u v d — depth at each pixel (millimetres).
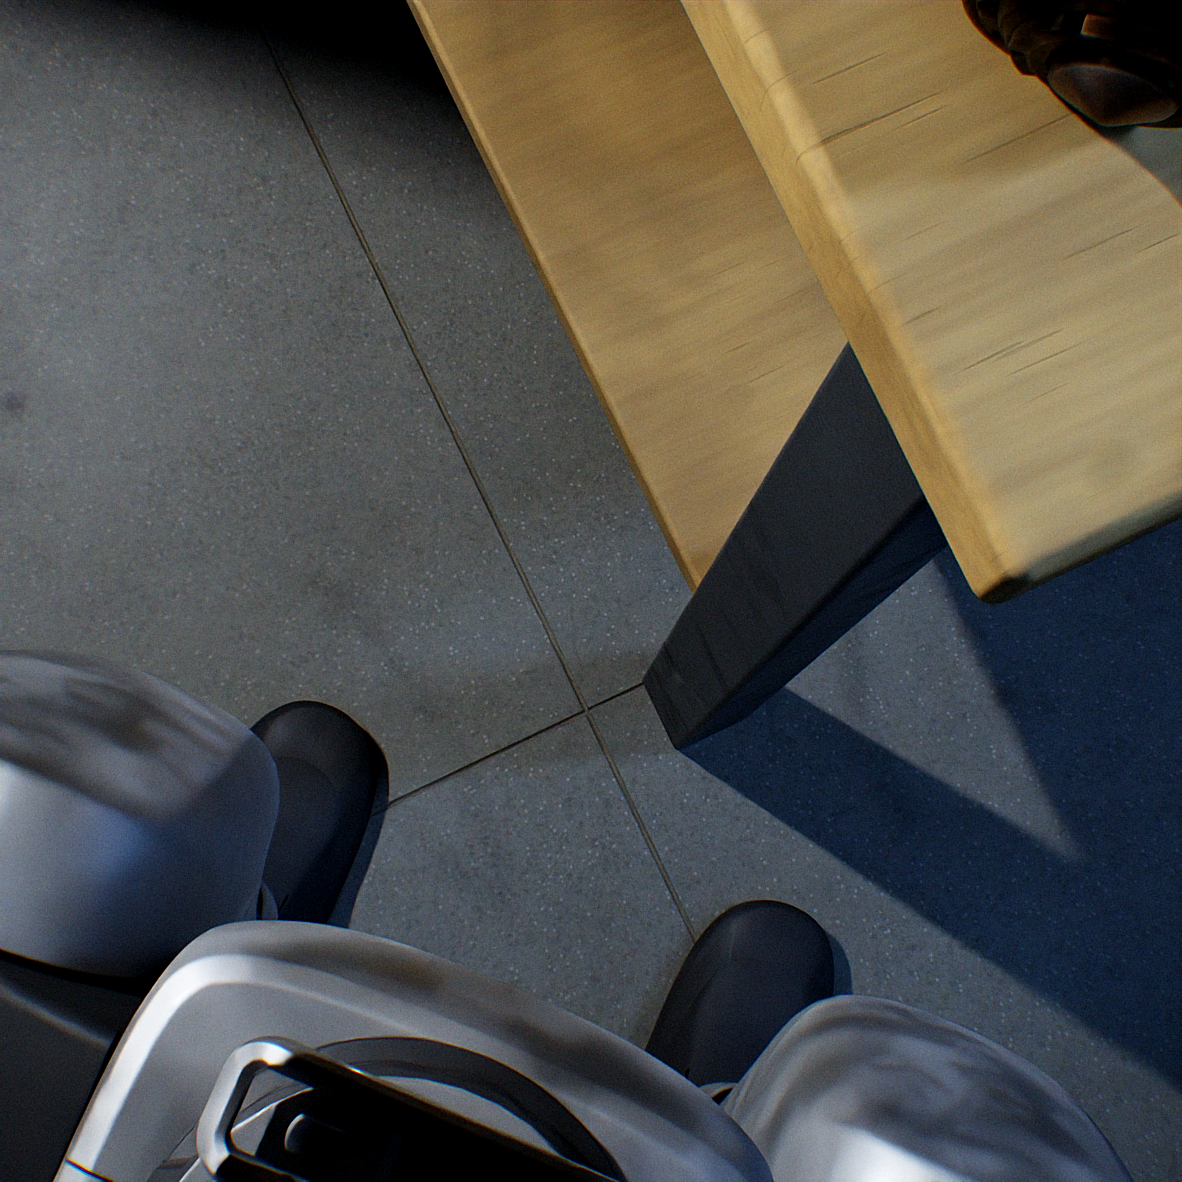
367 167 1302
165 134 1299
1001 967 1268
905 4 406
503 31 981
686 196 977
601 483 1288
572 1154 464
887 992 1263
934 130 404
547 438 1289
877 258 401
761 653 873
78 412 1279
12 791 557
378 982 501
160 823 573
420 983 507
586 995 1255
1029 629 1290
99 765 581
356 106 1306
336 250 1296
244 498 1277
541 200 973
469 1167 449
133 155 1297
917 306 400
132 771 588
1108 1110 1261
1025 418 399
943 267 401
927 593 1289
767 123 415
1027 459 398
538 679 1274
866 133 403
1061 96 385
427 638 1273
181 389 1283
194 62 1305
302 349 1289
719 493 963
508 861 1261
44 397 1279
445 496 1283
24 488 1272
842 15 406
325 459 1282
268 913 952
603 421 1292
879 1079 605
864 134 403
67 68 1301
